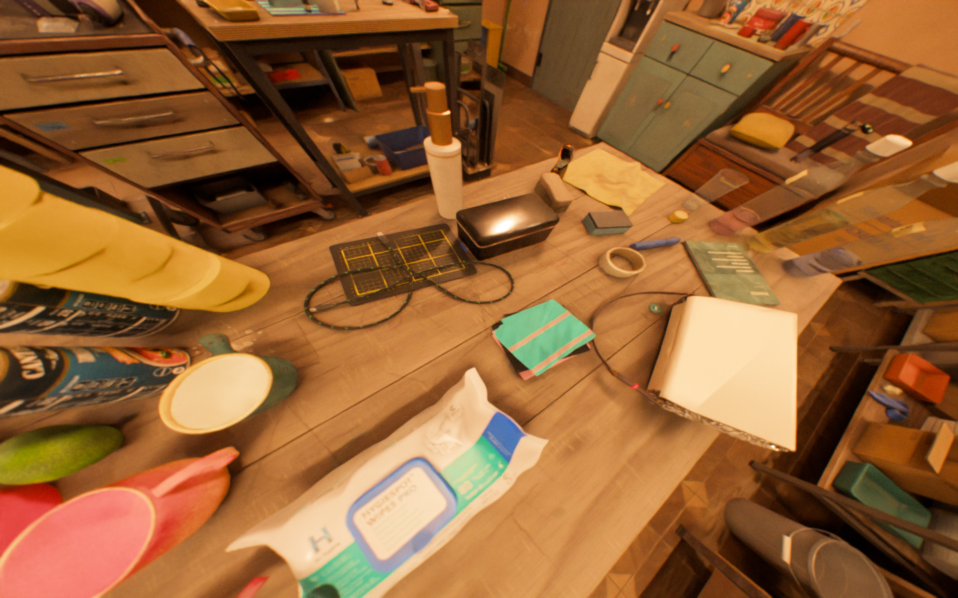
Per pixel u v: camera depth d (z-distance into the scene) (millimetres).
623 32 1421
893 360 1002
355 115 1785
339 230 371
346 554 157
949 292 1181
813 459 965
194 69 601
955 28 901
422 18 709
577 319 314
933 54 957
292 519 167
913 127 1041
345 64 1798
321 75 1608
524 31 2008
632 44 1389
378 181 1172
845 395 1116
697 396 247
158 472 183
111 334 244
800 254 1378
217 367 231
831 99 1146
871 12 987
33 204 146
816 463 959
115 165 674
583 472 253
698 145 1411
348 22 639
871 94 1060
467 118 1121
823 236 1259
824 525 861
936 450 676
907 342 1176
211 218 968
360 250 353
